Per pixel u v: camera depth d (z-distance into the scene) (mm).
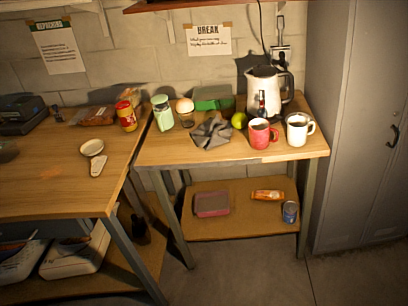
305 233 1233
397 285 1191
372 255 1340
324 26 947
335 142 949
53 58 1158
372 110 893
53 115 1132
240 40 1206
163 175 1479
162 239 1289
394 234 1345
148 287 1021
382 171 1059
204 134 1040
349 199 1129
